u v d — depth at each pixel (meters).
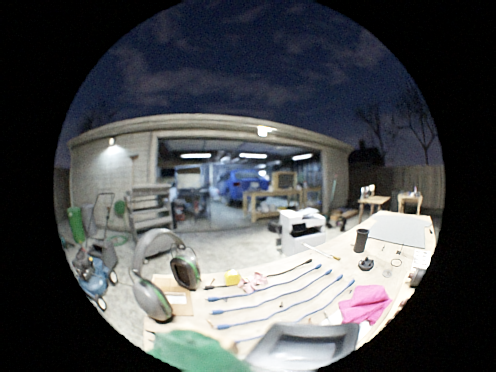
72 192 1.381
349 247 0.525
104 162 2.057
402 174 3.472
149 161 2.593
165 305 0.177
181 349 0.053
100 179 2.021
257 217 4.045
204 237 2.769
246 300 0.302
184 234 2.840
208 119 2.709
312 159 6.840
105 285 0.506
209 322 0.201
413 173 2.805
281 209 4.445
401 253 0.269
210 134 3.061
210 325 0.194
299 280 0.376
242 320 0.222
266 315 0.238
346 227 2.817
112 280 0.668
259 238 2.769
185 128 2.854
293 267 0.452
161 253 1.840
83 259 0.379
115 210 2.091
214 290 0.340
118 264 1.109
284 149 5.492
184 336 0.092
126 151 2.329
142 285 0.172
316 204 4.969
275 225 3.017
